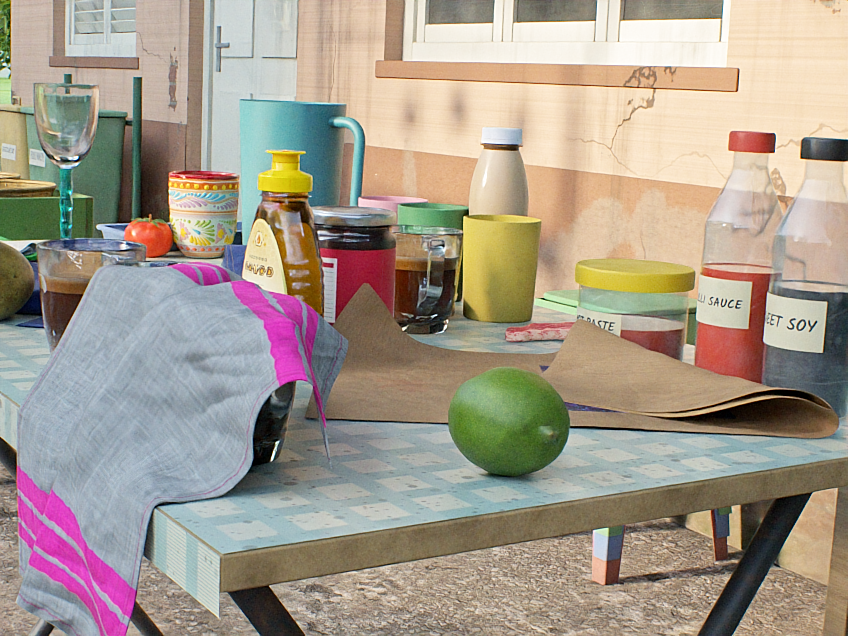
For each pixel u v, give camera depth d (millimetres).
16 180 3214
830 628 2152
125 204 5898
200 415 754
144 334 777
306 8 4450
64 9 6627
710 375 992
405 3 4062
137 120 5373
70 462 790
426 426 901
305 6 4455
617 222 3223
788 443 897
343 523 696
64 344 901
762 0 2809
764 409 963
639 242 3162
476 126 3687
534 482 783
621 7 3291
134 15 5954
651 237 3127
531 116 3483
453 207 1451
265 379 706
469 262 1312
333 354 791
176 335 761
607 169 3248
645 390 997
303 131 1565
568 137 3364
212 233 1653
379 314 1116
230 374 733
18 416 900
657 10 3199
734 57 2885
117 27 6130
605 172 3255
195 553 666
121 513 733
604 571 2700
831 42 2666
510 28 3657
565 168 3380
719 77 2915
